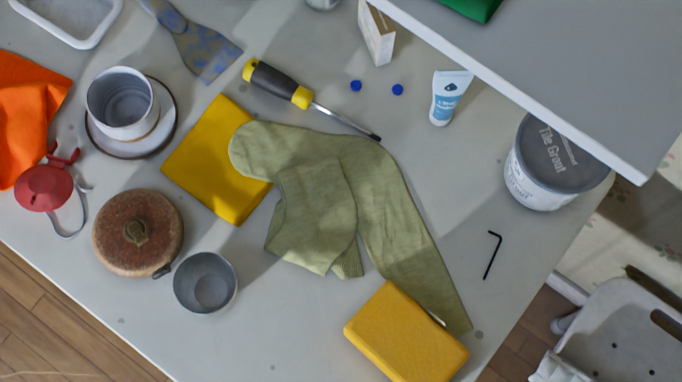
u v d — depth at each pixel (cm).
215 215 112.5
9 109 115.4
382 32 109.2
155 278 109.5
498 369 179.9
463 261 110.9
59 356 180.6
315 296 109.6
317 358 107.5
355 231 111.5
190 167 113.4
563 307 183.5
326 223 111.5
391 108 116.6
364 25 116.1
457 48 68.8
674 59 68.5
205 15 120.4
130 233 108.3
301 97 114.4
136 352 180.8
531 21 69.4
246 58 118.6
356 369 107.1
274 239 110.3
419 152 114.9
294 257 109.2
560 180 101.4
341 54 118.8
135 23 120.0
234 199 112.1
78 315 182.9
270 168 113.2
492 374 179.7
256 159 113.7
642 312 144.7
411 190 113.5
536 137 102.9
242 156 113.9
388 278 109.2
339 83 117.6
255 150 114.0
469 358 107.5
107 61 118.5
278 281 110.1
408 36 119.5
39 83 114.3
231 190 112.7
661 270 142.6
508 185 112.4
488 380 179.3
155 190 113.4
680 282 141.6
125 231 108.6
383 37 109.7
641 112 67.3
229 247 111.3
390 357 103.1
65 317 182.8
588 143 67.4
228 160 114.0
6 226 112.1
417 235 111.5
